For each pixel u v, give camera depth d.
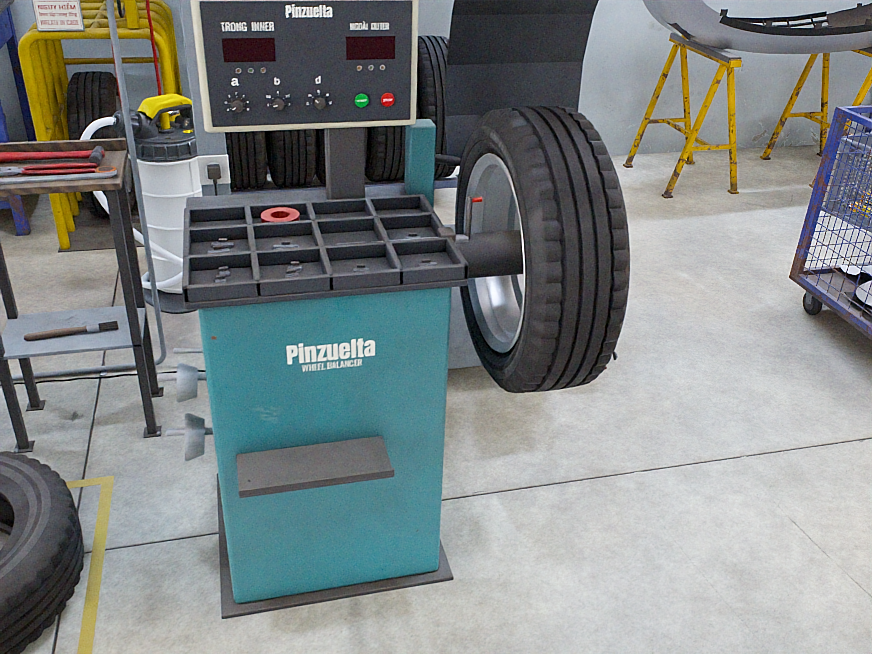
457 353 2.598
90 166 2.126
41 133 3.235
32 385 2.503
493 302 2.034
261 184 3.750
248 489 1.584
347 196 1.863
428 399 1.746
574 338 1.653
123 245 2.148
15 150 2.189
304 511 1.814
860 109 2.900
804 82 4.641
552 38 2.023
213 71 1.641
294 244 1.680
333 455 1.700
